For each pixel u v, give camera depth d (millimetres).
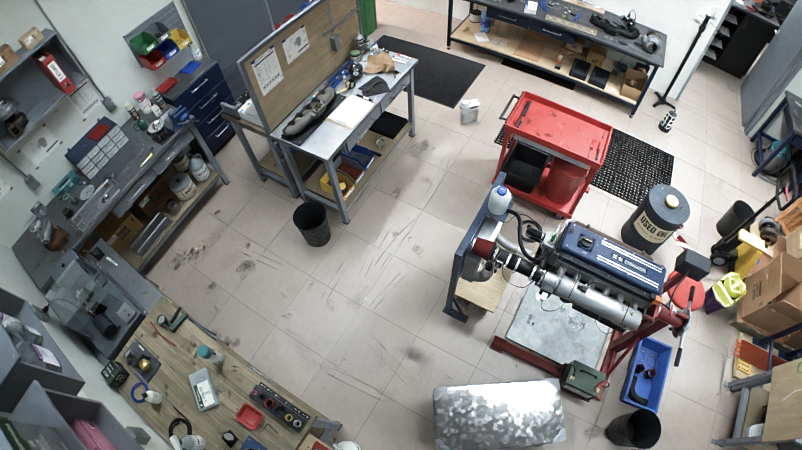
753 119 3629
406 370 2697
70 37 2144
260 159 3757
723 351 2570
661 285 1757
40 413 799
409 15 5026
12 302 1262
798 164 3337
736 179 3443
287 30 2348
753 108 3632
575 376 2365
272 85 2482
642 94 3599
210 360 1786
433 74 4297
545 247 2057
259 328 2884
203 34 3168
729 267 2813
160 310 2029
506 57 4219
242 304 2988
